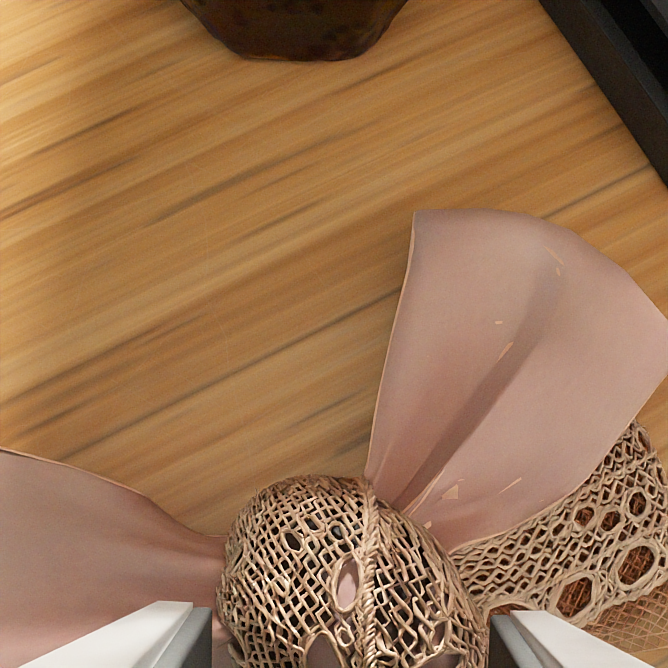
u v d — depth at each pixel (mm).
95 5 164
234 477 141
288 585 112
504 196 154
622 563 133
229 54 161
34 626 121
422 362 131
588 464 129
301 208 153
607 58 153
